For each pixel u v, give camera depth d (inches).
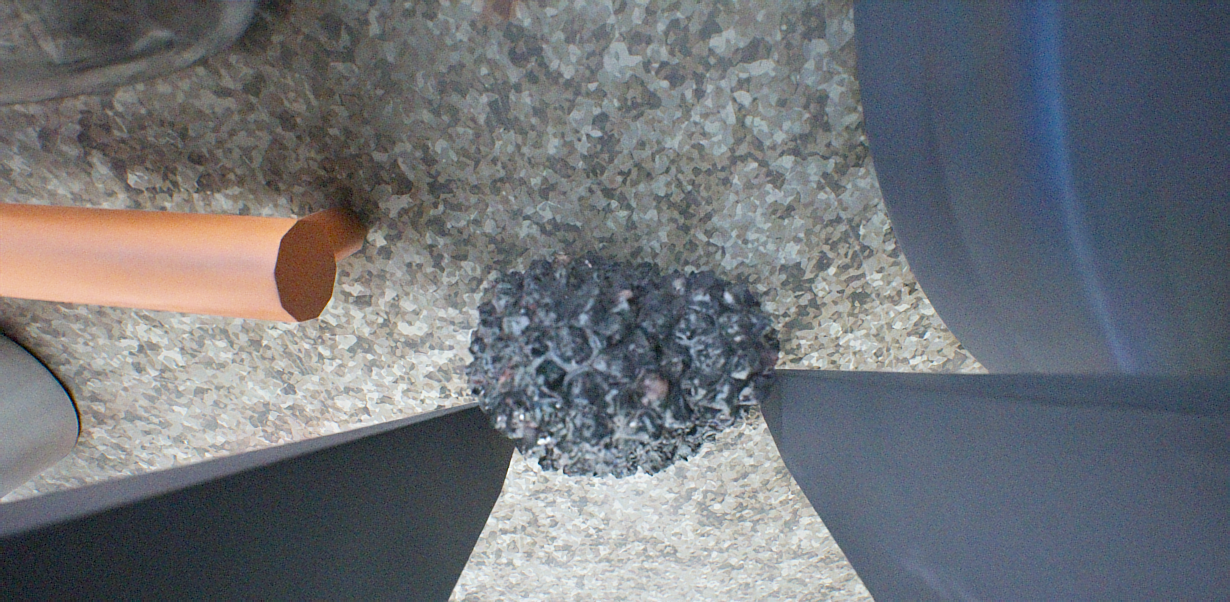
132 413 4.32
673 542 5.24
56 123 3.22
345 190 3.46
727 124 3.31
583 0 2.97
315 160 3.36
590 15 3.00
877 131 3.09
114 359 4.06
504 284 2.91
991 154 2.24
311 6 2.95
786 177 3.48
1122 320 2.12
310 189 3.45
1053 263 2.26
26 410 3.89
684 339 2.59
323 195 3.47
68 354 4.03
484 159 3.38
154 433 4.42
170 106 3.19
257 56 3.07
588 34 3.05
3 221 2.38
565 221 3.60
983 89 2.11
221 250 2.47
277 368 4.13
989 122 2.16
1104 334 2.29
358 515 2.02
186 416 4.34
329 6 2.95
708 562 5.41
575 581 5.51
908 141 2.83
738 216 3.60
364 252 3.67
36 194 3.43
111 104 3.18
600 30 3.04
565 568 5.41
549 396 2.37
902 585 2.10
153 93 3.15
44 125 3.23
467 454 2.92
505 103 3.22
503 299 2.76
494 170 3.42
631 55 3.11
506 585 5.52
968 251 2.85
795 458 3.06
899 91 2.72
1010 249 2.49
